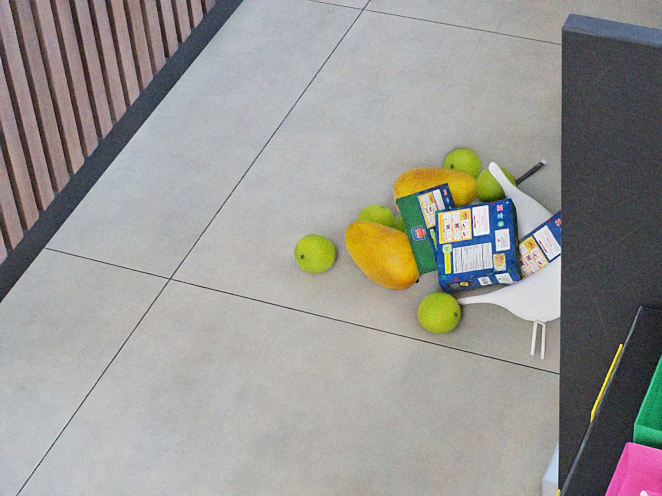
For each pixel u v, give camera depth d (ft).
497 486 8.335
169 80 10.996
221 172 10.362
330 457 8.571
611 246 3.705
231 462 8.601
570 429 4.133
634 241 3.668
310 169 10.310
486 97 10.703
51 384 9.124
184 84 11.083
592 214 3.669
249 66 11.171
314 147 10.468
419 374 8.952
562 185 3.653
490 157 10.252
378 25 11.401
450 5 11.510
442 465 8.468
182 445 8.716
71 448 8.762
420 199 9.189
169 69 10.964
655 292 3.736
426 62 11.037
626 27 3.374
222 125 10.716
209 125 10.727
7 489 8.584
